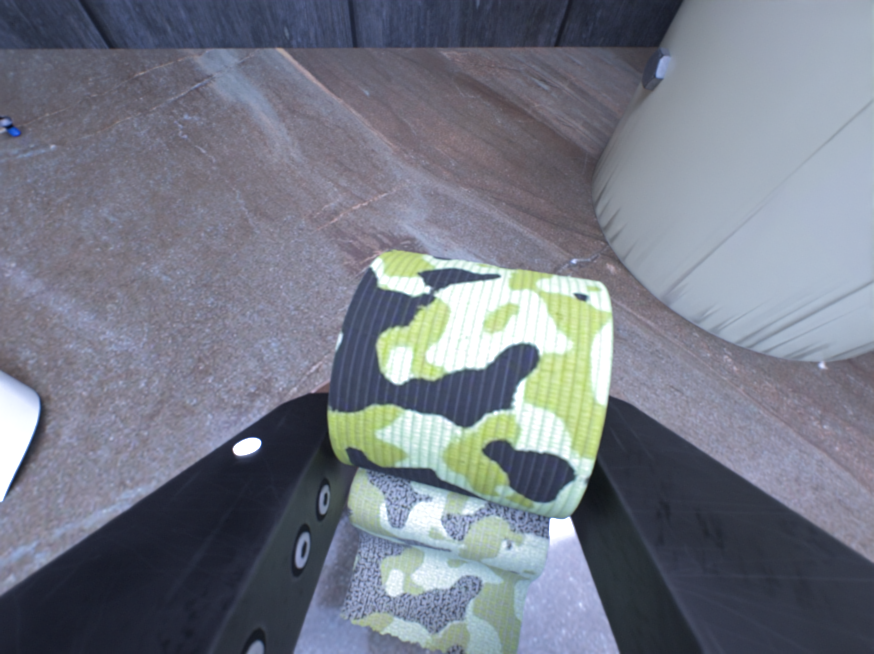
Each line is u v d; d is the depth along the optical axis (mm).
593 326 68
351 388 71
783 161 166
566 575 175
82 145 275
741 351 242
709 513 59
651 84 219
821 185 161
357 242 256
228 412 196
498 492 73
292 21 339
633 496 63
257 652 51
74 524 168
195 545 55
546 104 351
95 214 248
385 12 346
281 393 203
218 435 191
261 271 238
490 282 77
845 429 223
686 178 205
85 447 183
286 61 346
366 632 159
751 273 203
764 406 225
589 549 76
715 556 52
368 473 97
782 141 163
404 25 358
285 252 247
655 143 220
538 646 162
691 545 54
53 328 209
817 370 240
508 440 66
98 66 319
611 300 252
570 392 64
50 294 218
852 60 136
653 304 253
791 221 176
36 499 171
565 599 171
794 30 147
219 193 265
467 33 374
